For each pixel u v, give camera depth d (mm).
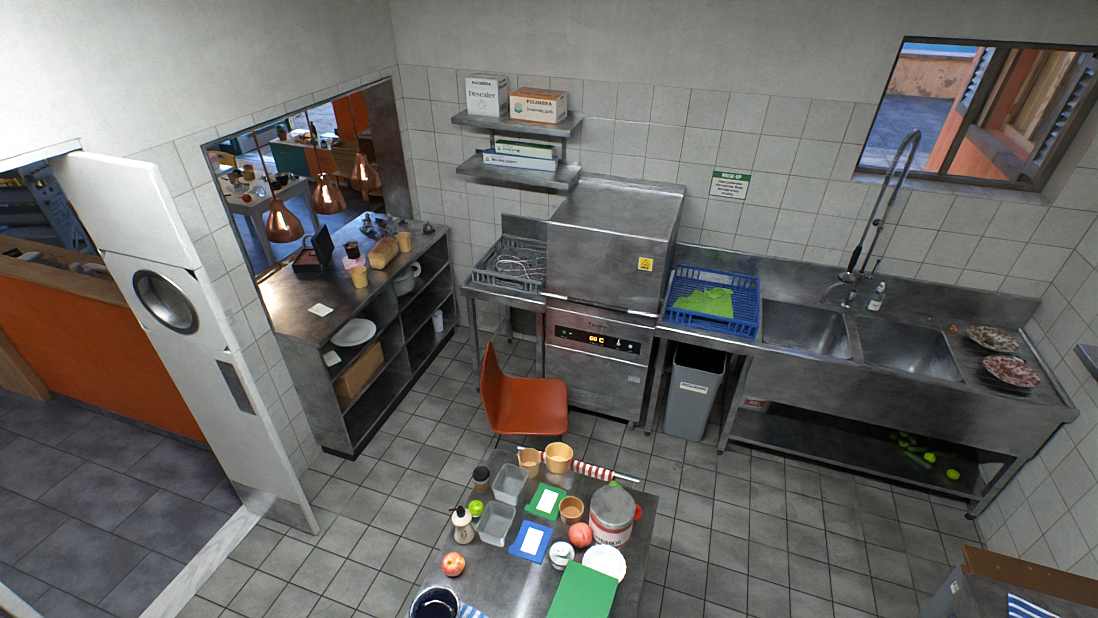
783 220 2987
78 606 2500
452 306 4073
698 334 2782
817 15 2411
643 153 3033
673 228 2701
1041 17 2172
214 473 3123
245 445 2449
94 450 3254
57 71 1610
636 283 2718
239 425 2353
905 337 2948
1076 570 2196
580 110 3013
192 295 1891
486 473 1949
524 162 3128
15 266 2845
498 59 3002
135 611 2484
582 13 2726
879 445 3091
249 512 2913
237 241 2359
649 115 2903
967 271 2819
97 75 1714
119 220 1780
